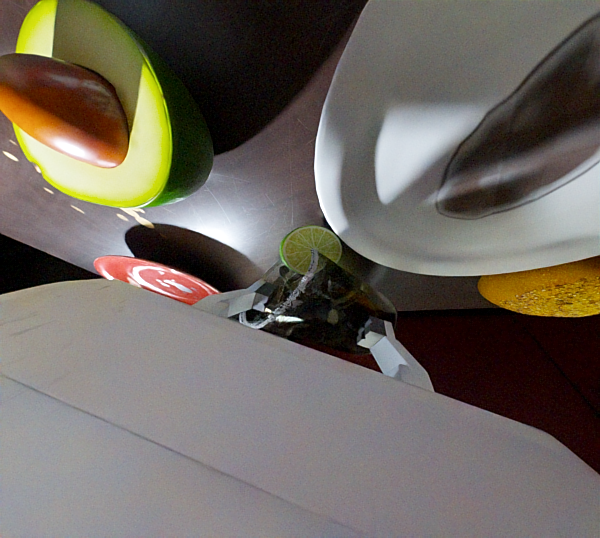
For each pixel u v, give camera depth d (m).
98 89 0.053
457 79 0.053
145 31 0.066
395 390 0.060
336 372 0.060
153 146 0.061
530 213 0.081
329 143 0.064
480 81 0.053
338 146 0.065
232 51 0.067
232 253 0.173
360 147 0.068
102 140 0.059
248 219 0.134
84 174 0.076
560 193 0.073
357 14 0.057
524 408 0.361
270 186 0.109
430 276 0.154
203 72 0.073
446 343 0.507
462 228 0.093
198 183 0.081
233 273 0.204
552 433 0.326
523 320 0.487
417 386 0.065
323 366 0.061
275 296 0.121
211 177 0.111
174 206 0.135
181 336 0.059
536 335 0.447
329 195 0.080
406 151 0.070
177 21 0.063
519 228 0.088
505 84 0.052
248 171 0.104
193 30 0.064
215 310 0.081
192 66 0.072
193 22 0.063
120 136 0.060
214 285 0.207
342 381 0.058
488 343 0.469
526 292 0.112
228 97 0.078
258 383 0.051
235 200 0.122
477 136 0.063
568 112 0.055
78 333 0.052
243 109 0.081
